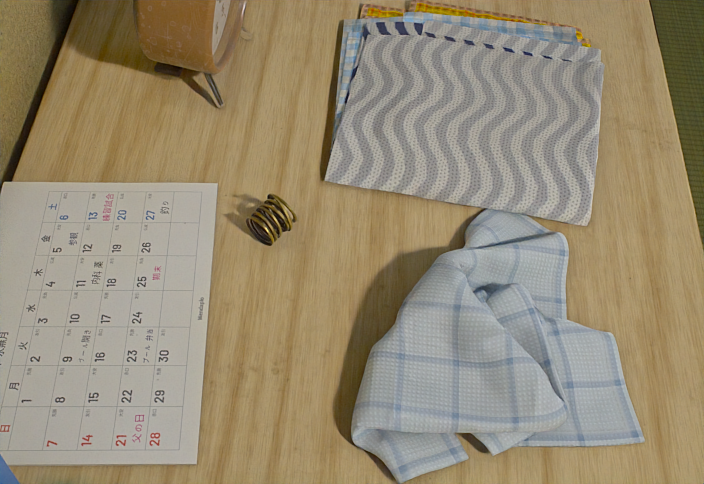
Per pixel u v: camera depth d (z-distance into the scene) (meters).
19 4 0.558
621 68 0.631
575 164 0.548
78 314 0.485
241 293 0.502
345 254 0.522
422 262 0.522
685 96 1.958
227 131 0.573
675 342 0.500
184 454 0.442
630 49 0.644
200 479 0.437
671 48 2.049
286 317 0.494
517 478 0.447
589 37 0.649
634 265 0.530
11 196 0.530
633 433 0.464
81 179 0.543
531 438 0.458
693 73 2.004
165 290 0.497
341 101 0.585
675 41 2.065
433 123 0.561
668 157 0.583
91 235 0.517
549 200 0.539
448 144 0.554
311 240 0.526
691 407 0.476
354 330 0.492
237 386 0.468
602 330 0.502
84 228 0.519
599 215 0.551
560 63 0.601
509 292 0.484
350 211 0.541
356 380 0.474
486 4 0.664
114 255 0.509
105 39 0.617
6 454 0.437
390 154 0.552
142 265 0.506
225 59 0.583
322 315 0.496
